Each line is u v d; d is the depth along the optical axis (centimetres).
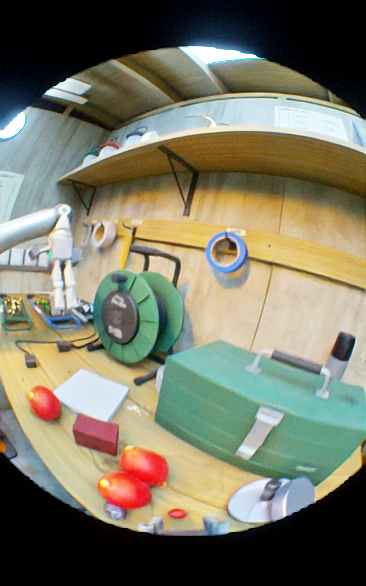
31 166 69.8
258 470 24.3
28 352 43.1
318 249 47.8
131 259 85.4
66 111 65.8
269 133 32.8
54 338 60.8
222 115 62.3
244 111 56.9
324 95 35.1
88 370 50.8
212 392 30.8
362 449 30.0
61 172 89.7
